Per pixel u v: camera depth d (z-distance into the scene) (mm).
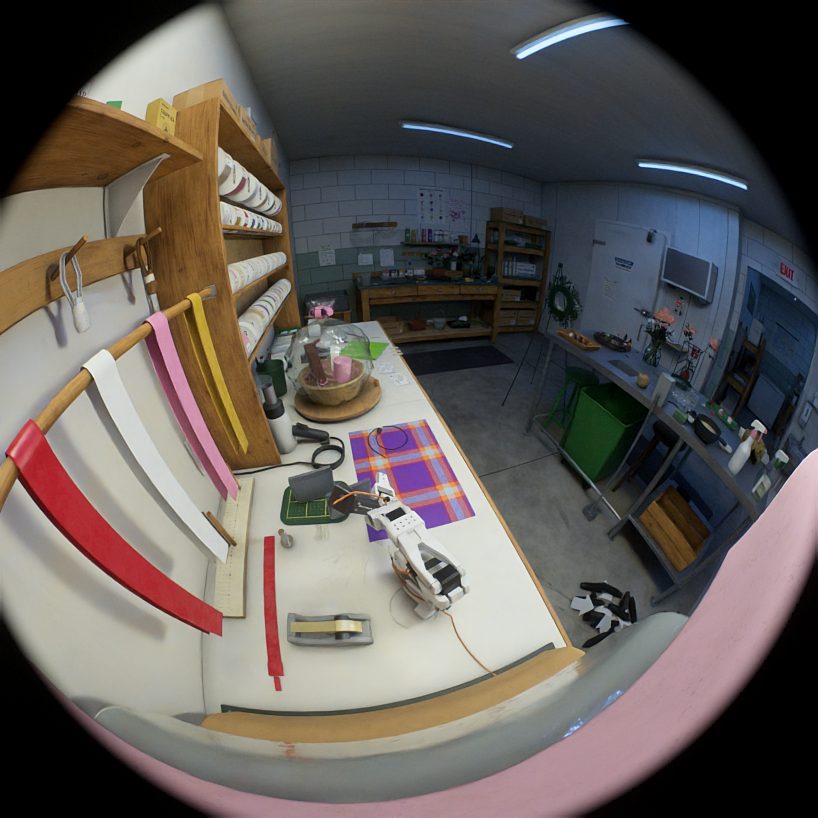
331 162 2528
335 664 339
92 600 129
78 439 198
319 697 279
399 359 1331
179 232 367
